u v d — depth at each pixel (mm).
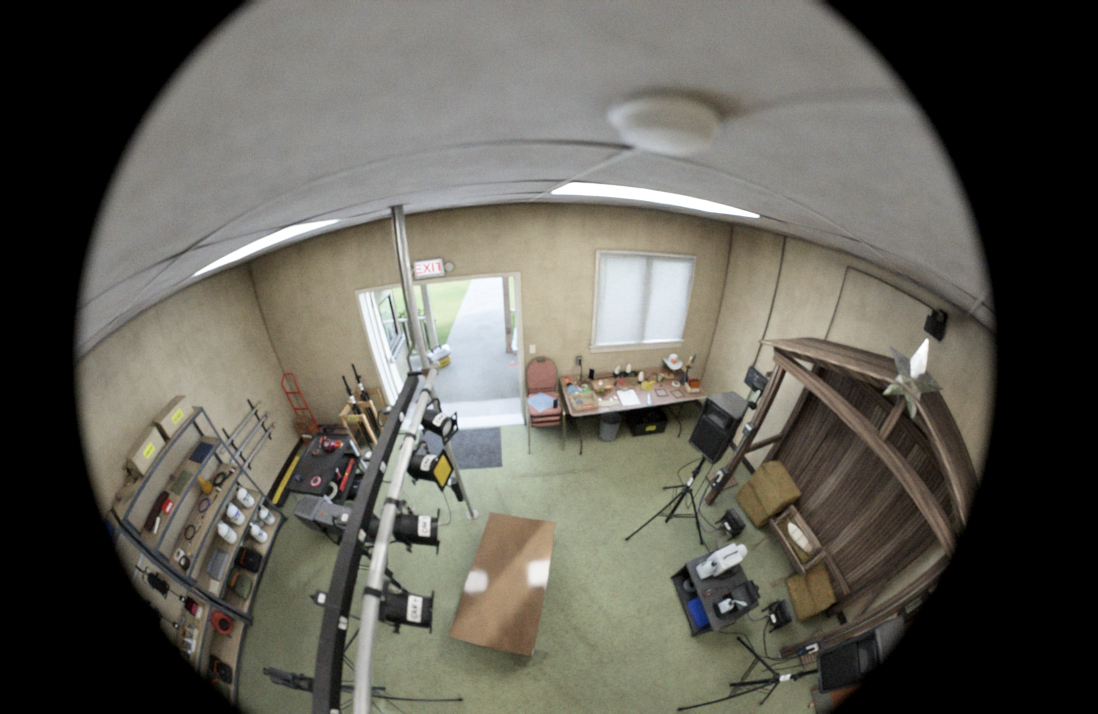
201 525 930
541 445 3595
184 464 1051
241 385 2210
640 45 95
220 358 1863
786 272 2134
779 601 1181
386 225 2486
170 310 1057
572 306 3201
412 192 891
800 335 2060
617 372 3568
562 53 117
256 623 867
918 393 438
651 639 1385
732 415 1497
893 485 743
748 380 2882
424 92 160
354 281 2717
